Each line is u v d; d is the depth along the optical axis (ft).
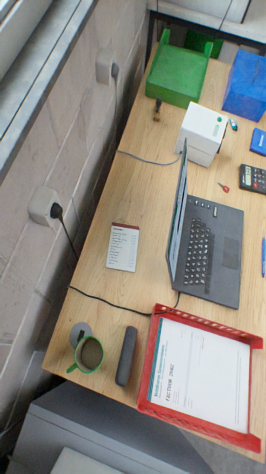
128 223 2.766
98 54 2.455
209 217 2.782
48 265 2.603
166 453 2.334
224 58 6.051
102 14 2.318
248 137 3.296
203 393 2.202
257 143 3.199
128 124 3.265
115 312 2.426
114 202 2.849
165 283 2.552
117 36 2.921
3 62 1.484
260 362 2.337
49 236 2.425
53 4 1.803
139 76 4.922
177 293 2.523
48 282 2.739
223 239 2.697
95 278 2.532
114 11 2.611
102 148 3.556
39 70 1.562
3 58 1.476
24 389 2.864
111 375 2.233
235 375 2.266
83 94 2.359
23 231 1.907
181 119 3.344
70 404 2.631
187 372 2.254
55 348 2.286
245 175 3.001
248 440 2.082
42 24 1.718
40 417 2.152
